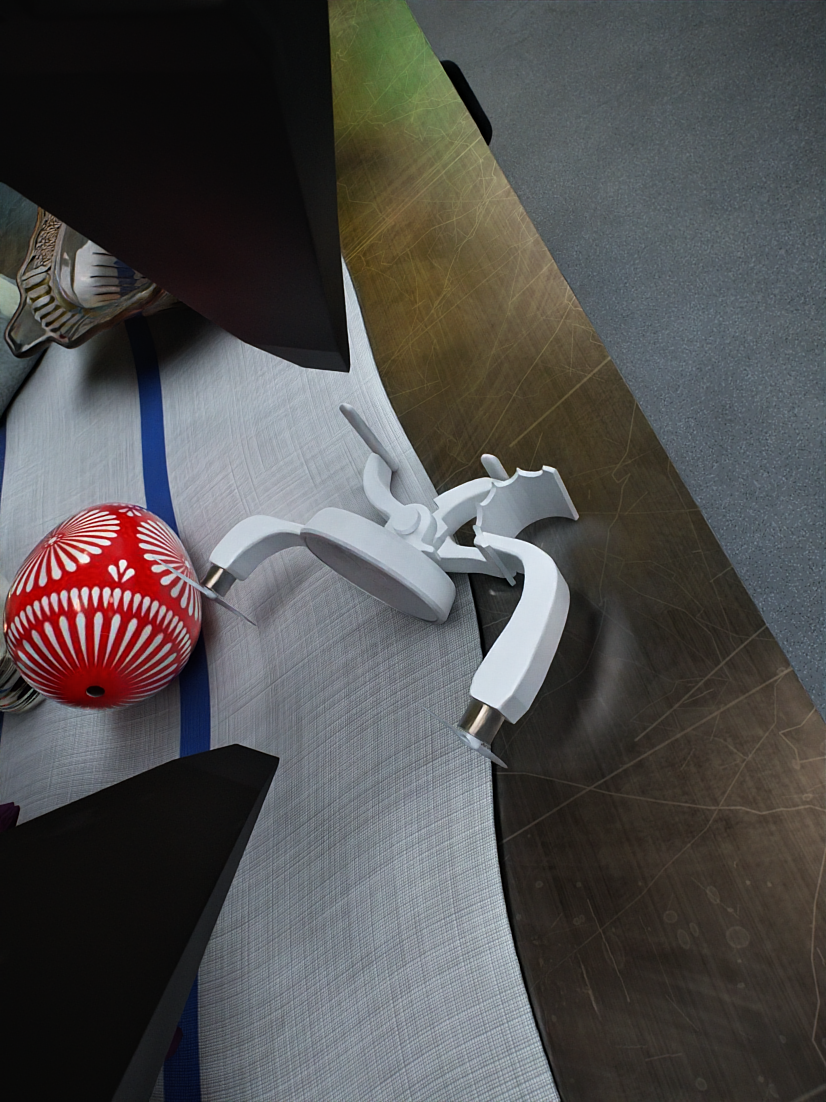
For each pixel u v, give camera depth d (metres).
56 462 0.346
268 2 0.053
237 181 0.071
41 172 0.079
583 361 0.196
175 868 0.096
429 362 0.229
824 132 1.208
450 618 0.189
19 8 0.054
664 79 1.446
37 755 0.272
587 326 0.199
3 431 0.393
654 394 1.215
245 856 0.201
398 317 0.245
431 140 0.269
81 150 0.072
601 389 0.189
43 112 0.068
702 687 0.150
